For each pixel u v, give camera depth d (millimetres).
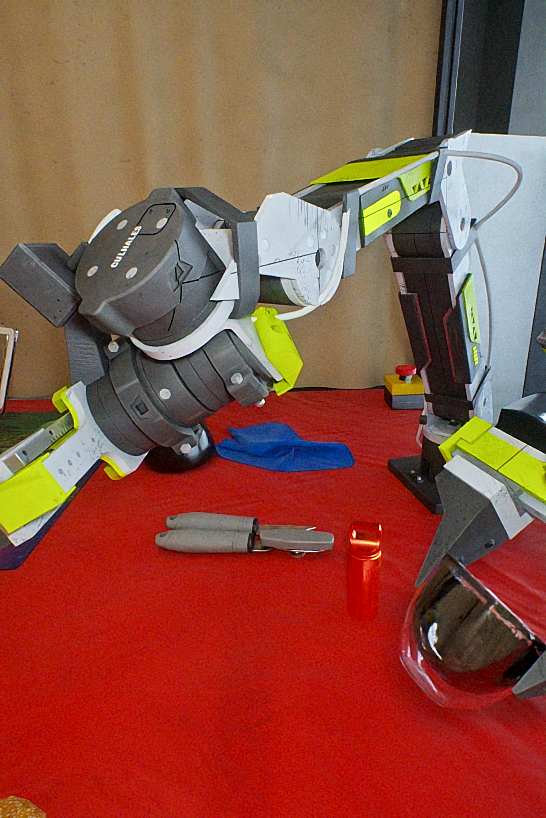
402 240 493
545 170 1992
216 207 245
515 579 543
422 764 363
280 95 998
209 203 245
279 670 441
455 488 296
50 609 522
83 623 501
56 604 528
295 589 537
